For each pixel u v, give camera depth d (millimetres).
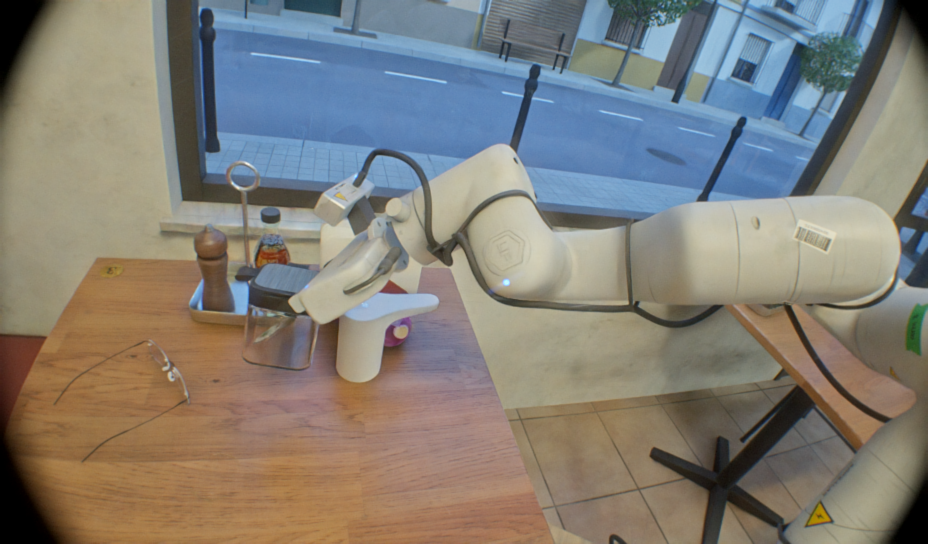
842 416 835
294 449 546
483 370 738
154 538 412
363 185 462
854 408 866
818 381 923
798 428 1861
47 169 755
